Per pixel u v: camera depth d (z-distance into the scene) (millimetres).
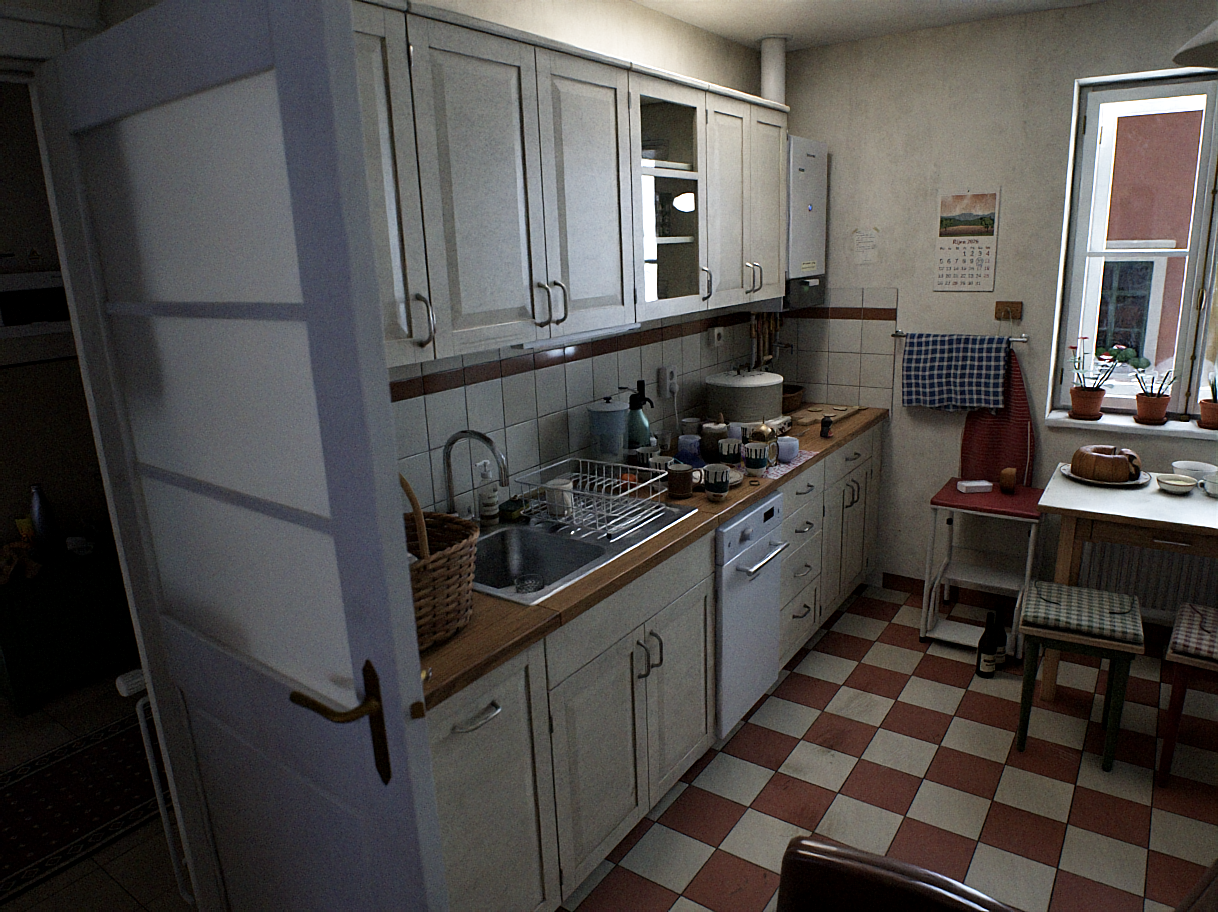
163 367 1309
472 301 1826
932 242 3378
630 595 2033
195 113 1080
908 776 2502
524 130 1895
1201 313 3006
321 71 873
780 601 2884
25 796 2537
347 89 887
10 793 2553
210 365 1209
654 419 3131
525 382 2483
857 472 3446
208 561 1370
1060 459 3283
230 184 1065
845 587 3500
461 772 1589
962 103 3186
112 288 1364
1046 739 2645
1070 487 2848
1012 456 3338
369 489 995
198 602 1436
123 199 1266
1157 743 2587
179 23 1025
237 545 1289
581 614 1865
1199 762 2479
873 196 3473
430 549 1815
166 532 1453
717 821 2347
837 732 2747
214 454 1266
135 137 1198
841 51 3405
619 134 2205
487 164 1812
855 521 3509
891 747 2649
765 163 2967
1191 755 2516
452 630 1651
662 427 3188
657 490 2575
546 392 2572
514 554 2298
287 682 1266
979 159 3200
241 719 1397
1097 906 1966
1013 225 3185
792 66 3540
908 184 3378
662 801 2443
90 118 1239
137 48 1104
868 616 3578
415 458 2153
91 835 2350
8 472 3244
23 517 3243
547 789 1835
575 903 2068
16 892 2127
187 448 1321
